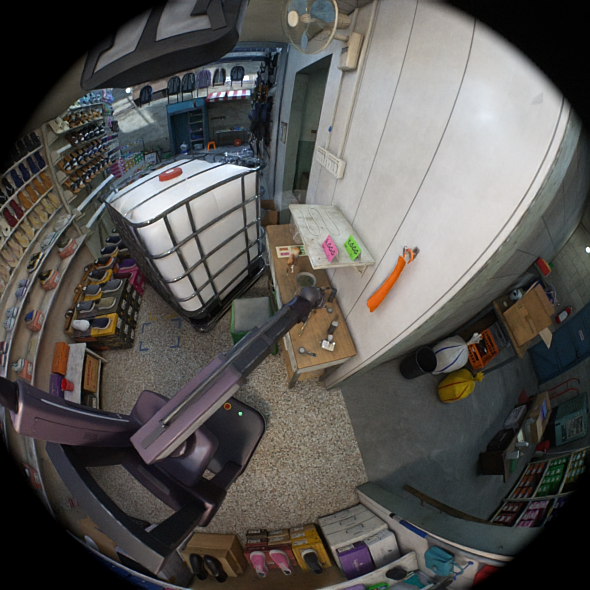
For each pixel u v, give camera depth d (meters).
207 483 0.430
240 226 1.325
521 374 1.691
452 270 0.367
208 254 1.141
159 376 1.296
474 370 1.482
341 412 1.384
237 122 5.159
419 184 0.396
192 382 0.427
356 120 0.537
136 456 0.339
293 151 1.688
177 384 1.300
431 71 0.155
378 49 0.217
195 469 0.390
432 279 0.435
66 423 0.123
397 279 0.575
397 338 0.608
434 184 0.350
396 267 0.541
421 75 0.189
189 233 0.937
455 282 0.363
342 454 1.181
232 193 1.063
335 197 0.883
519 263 0.626
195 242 1.017
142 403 0.466
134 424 0.387
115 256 1.519
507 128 0.103
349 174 0.712
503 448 0.882
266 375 1.487
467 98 0.137
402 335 0.581
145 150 4.480
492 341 1.565
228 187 1.021
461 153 0.240
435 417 1.378
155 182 0.973
